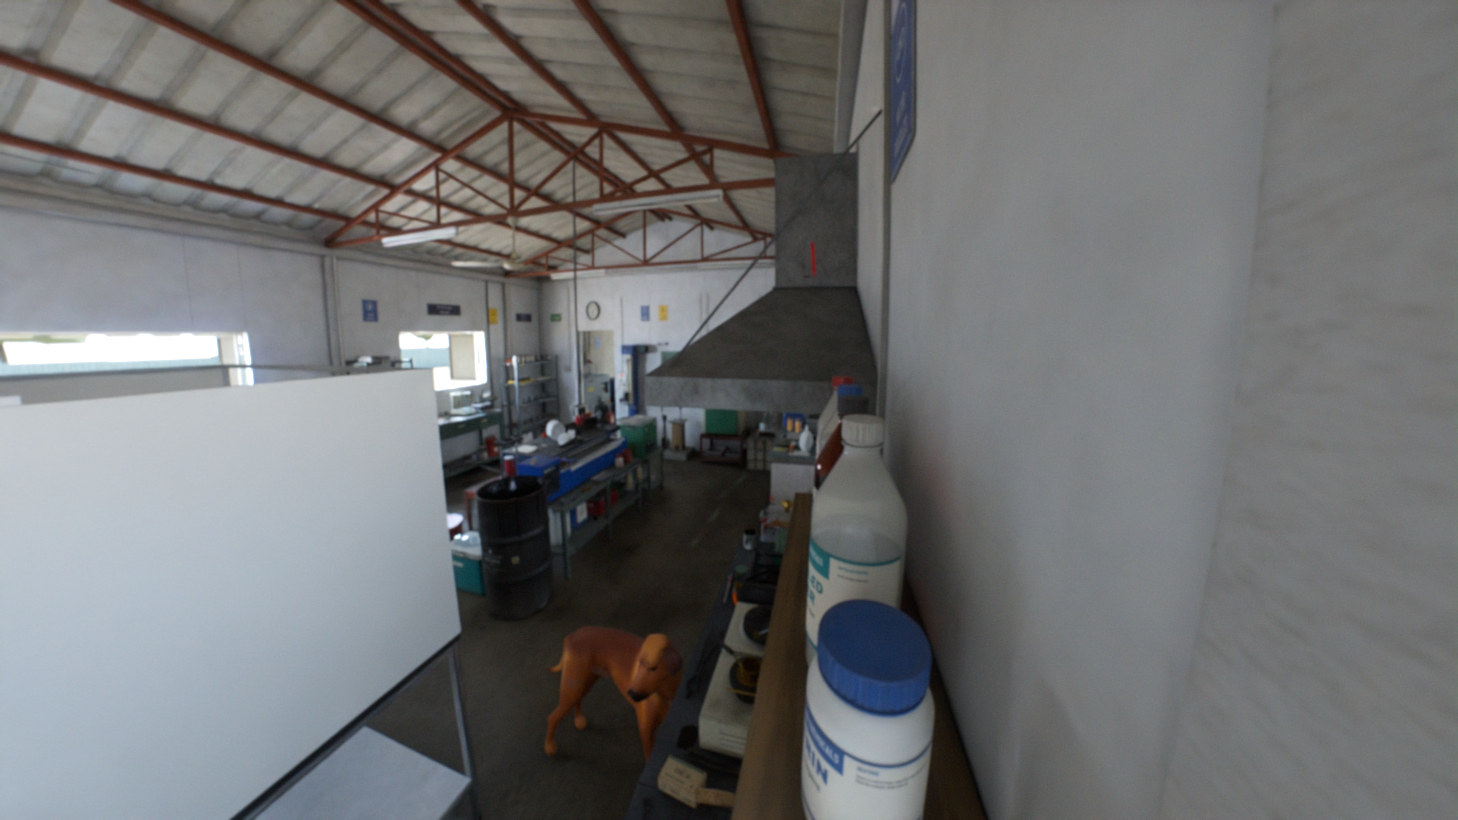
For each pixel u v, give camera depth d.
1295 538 0.088
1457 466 0.062
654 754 1.098
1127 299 0.157
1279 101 0.092
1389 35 0.071
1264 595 0.094
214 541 0.836
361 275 4.745
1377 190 0.073
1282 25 0.090
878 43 0.916
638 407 7.495
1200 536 0.120
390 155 3.530
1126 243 0.157
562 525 3.433
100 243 2.744
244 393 0.888
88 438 0.660
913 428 0.562
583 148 3.309
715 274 7.153
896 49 0.663
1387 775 0.069
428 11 2.237
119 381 1.501
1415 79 0.067
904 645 0.241
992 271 0.298
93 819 0.656
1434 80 0.065
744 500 5.345
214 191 3.092
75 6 1.735
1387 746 0.069
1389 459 0.071
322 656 1.053
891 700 0.216
